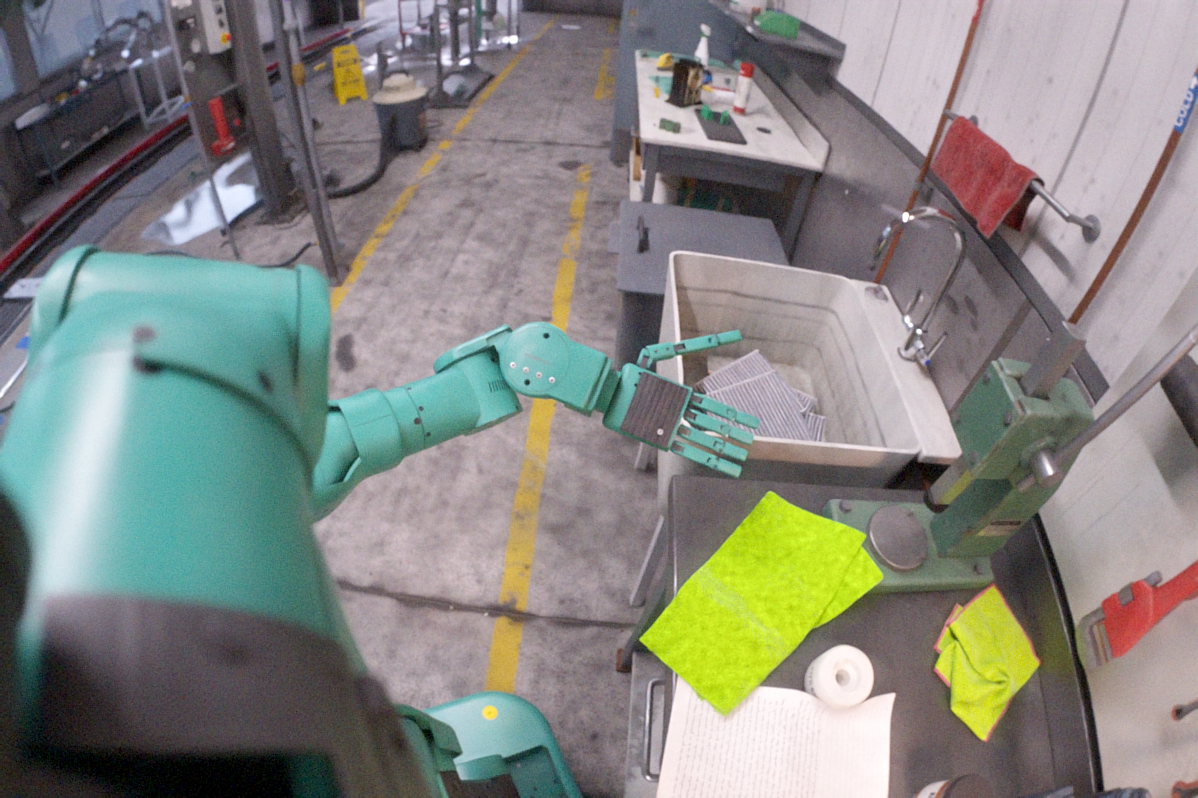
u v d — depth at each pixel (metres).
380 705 0.104
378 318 2.334
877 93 1.211
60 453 0.076
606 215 3.025
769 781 0.480
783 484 0.761
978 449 0.457
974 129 0.719
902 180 1.127
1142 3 0.298
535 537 1.666
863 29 1.234
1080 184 0.539
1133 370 0.438
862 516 0.685
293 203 3.039
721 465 0.599
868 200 1.323
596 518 1.721
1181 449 0.346
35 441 0.077
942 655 0.558
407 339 2.246
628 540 1.672
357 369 2.116
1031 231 0.676
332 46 6.915
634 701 1.159
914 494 0.751
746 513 0.727
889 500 0.744
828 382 1.297
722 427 0.606
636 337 1.585
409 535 1.641
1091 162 0.505
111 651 0.056
